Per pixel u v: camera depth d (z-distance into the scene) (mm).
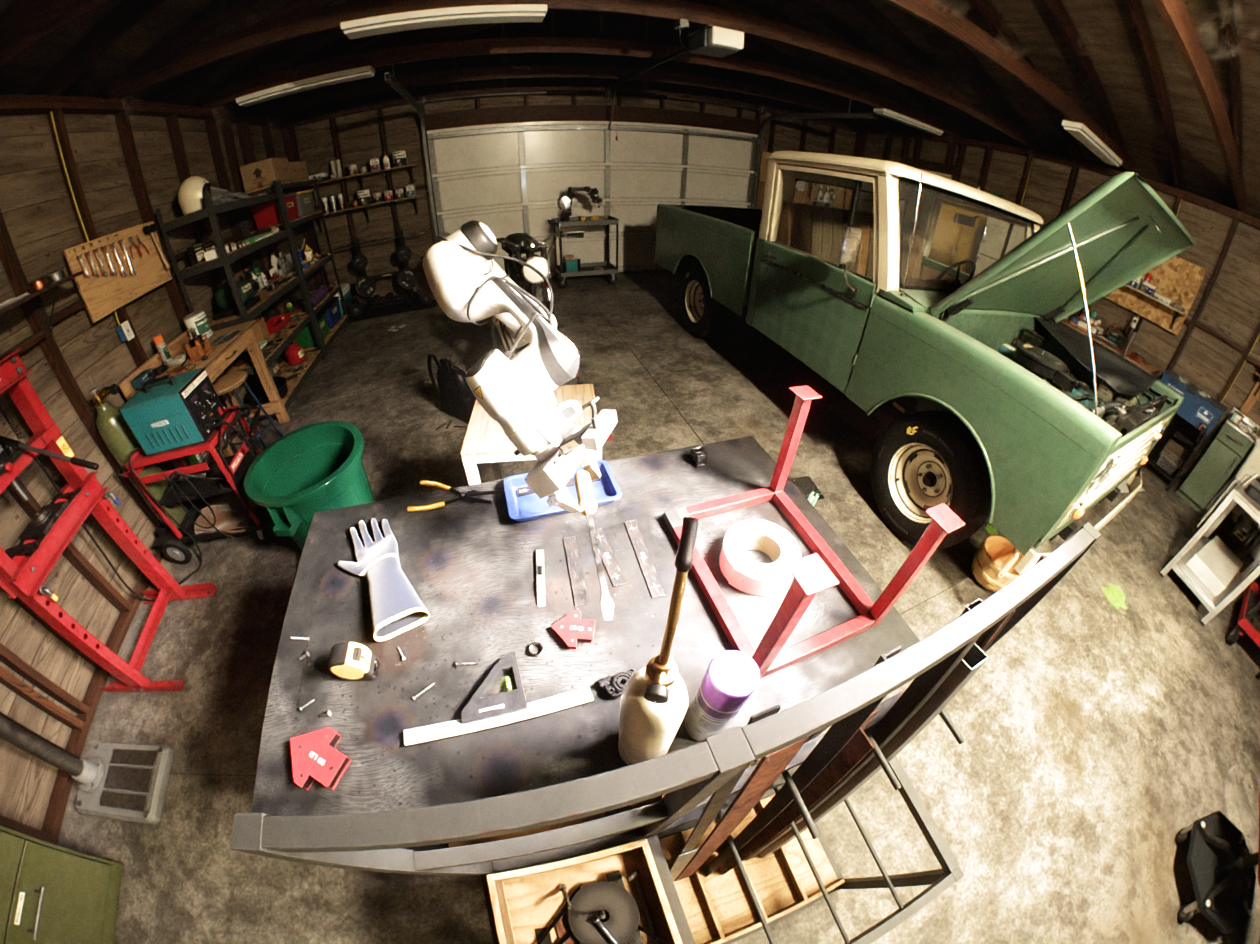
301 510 1540
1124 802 761
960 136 4009
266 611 1625
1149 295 2209
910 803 636
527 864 598
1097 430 941
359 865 244
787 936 778
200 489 1699
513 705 592
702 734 542
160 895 617
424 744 548
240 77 2109
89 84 994
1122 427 1126
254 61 2077
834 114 3792
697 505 934
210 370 1921
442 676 641
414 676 637
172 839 783
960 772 1078
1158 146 1616
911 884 592
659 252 4298
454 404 2824
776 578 741
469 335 4134
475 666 660
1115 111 1708
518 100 4302
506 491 961
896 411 3048
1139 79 1226
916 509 1925
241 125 2648
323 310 4057
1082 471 1005
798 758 434
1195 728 826
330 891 822
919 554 576
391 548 821
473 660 669
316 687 597
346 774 493
